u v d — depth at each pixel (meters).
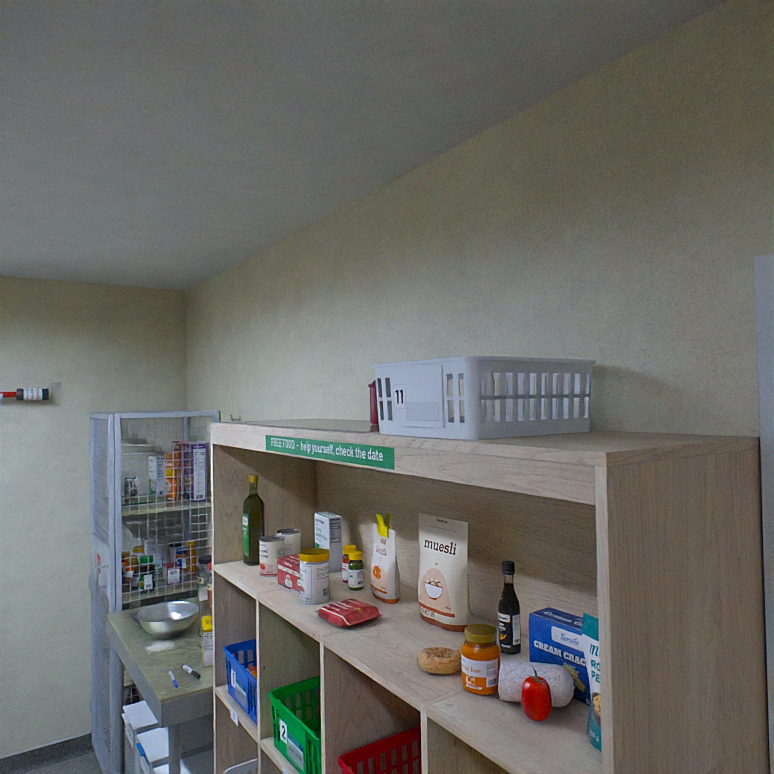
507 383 1.473
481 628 1.169
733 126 1.035
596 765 0.911
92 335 3.399
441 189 1.678
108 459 2.896
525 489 0.898
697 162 1.086
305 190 1.953
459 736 1.021
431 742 1.099
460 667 1.227
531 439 1.031
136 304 3.529
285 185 1.905
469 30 1.114
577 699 1.104
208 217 2.223
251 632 2.125
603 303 1.249
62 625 3.280
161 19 1.066
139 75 1.248
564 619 1.156
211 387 3.293
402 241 1.831
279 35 1.119
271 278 2.631
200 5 1.030
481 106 1.407
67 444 3.317
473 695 1.130
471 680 1.133
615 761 0.777
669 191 1.130
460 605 1.430
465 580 1.431
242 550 2.115
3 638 3.134
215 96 1.340
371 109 1.413
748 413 1.016
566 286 1.326
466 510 1.581
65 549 3.298
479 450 0.979
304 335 2.371
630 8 1.059
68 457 3.318
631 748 0.795
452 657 1.226
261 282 2.722
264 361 2.696
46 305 3.281
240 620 2.105
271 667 1.753
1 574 3.137
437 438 1.097
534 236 1.401
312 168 1.768
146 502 3.157
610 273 1.235
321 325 2.256
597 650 0.965
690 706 0.869
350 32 1.114
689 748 0.865
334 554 1.947
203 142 1.577
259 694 1.732
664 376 1.139
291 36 1.123
